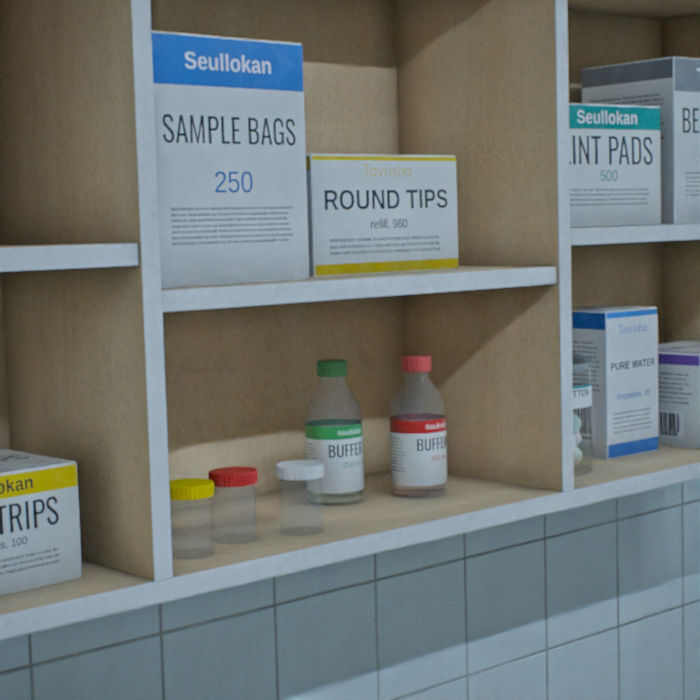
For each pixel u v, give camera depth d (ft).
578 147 5.339
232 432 5.056
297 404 5.245
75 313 4.117
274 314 5.154
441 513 4.720
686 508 6.899
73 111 4.036
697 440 5.873
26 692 4.590
